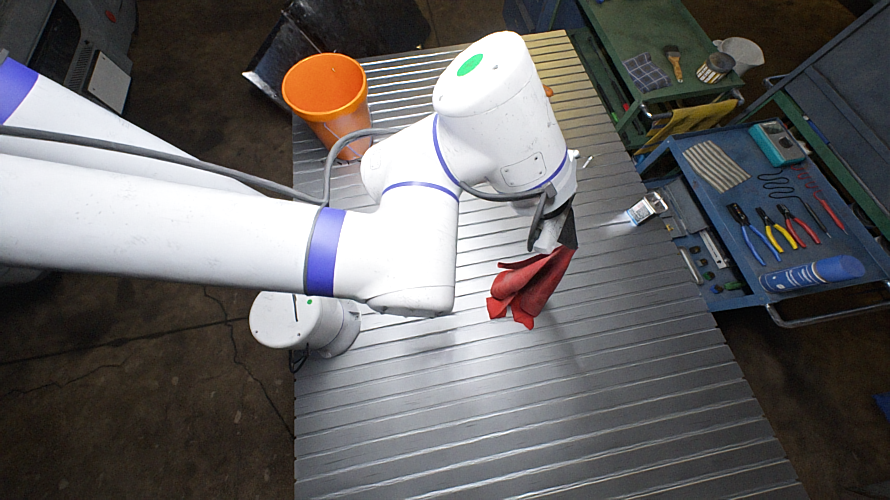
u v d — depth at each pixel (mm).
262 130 2218
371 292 293
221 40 2584
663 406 827
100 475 1444
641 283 955
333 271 280
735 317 1699
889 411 1478
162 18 2693
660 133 1267
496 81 244
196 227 254
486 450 791
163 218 250
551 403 830
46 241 234
